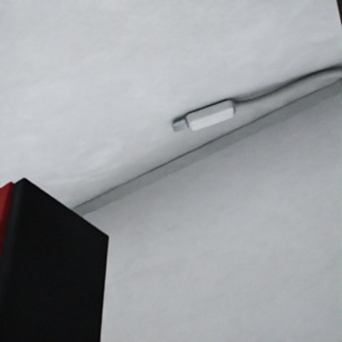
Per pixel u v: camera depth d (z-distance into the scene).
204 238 0.478
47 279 0.094
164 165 0.489
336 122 0.453
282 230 0.459
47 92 0.355
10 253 0.092
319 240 0.449
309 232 0.452
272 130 0.468
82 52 0.331
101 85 0.365
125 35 0.330
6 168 0.418
